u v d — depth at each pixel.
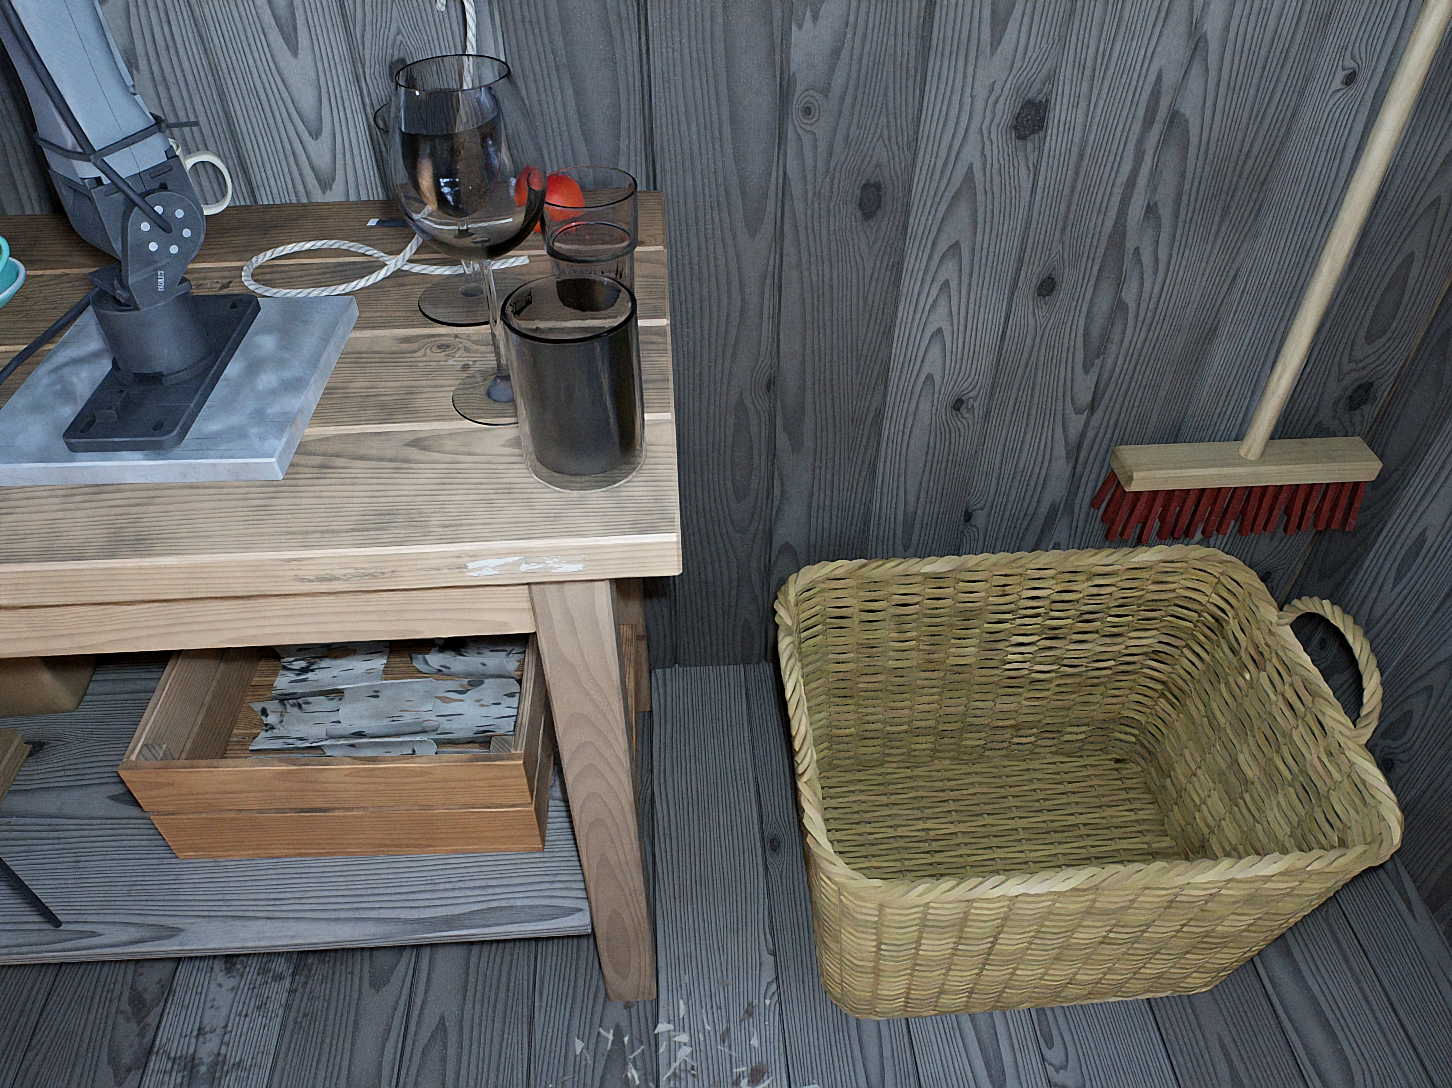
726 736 1.412
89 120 0.584
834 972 1.076
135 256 0.629
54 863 1.031
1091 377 1.199
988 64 0.945
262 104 0.922
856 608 1.191
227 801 0.967
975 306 1.122
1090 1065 1.088
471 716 1.155
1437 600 1.192
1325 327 1.177
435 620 0.705
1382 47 0.956
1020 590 1.193
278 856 1.037
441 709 1.155
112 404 0.658
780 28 0.911
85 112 0.581
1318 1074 1.078
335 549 0.612
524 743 0.956
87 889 1.011
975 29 0.923
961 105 0.970
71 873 1.023
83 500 0.645
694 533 1.323
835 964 1.051
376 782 0.953
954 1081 1.077
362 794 0.966
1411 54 0.890
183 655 1.036
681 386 1.167
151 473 0.649
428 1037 1.109
